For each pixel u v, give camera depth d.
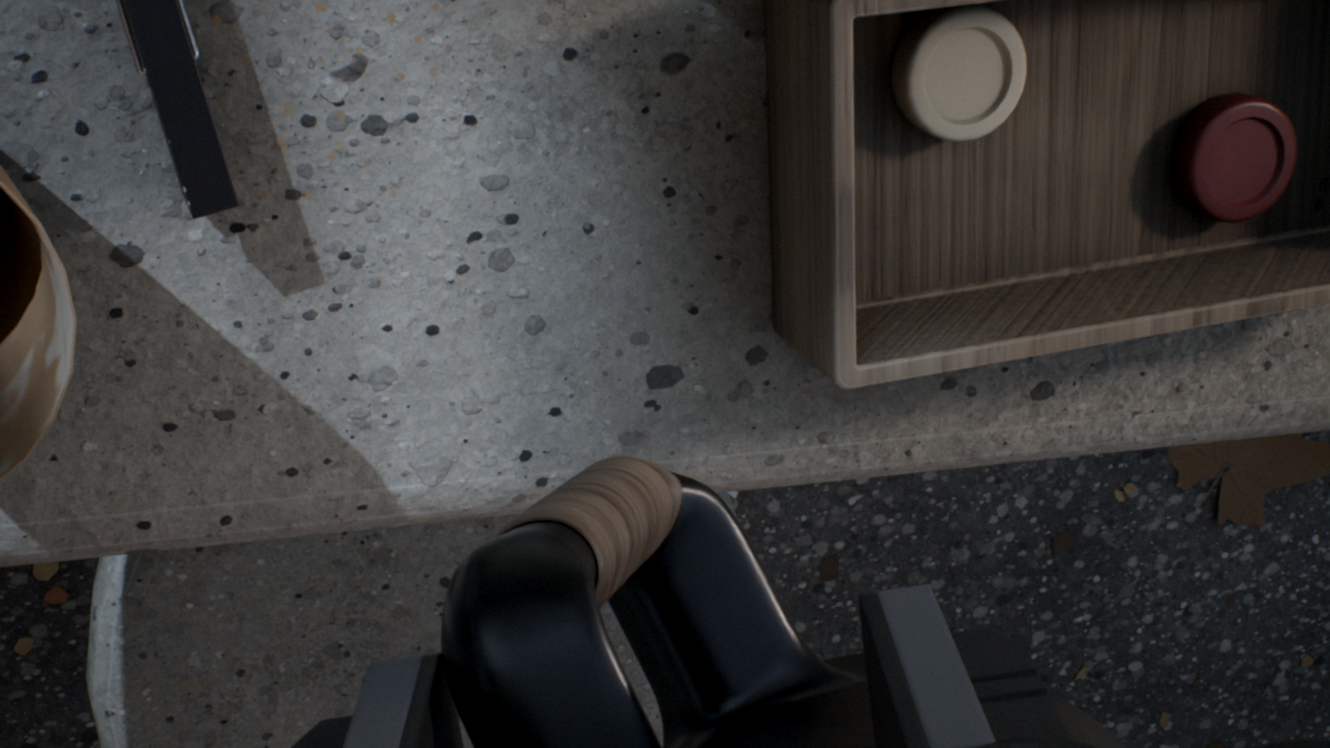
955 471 1.464
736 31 0.497
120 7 0.429
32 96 0.446
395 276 0.489
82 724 1.302
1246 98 0.537
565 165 0.494
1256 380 0.588
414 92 0.475
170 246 0.468
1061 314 0.517
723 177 0.509
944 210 0.528
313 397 0.492
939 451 0.562
